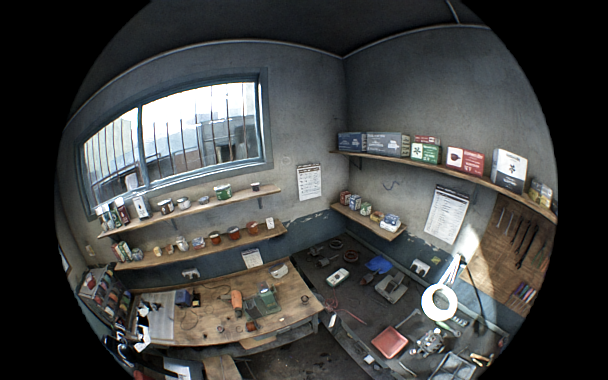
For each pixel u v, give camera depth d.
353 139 0.967
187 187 0.758
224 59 0.573
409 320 0.546
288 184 1.118
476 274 0.373
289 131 0.987
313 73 0.896
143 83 0.317
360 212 1.142
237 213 0.990
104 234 0.291
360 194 1.310
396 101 0.732
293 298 0.927
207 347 0.698
